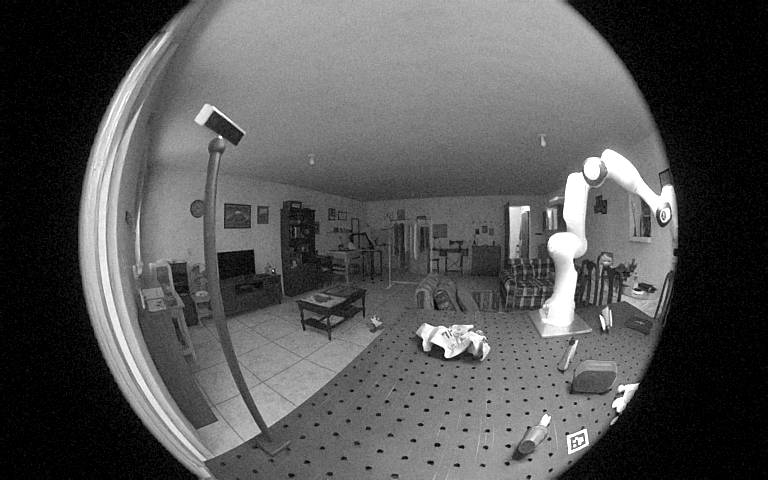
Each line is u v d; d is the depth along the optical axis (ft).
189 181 6.882
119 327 0.604
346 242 20.181
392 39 2.376
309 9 1.491
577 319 1.783
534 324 2.111
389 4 1.545
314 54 2.627
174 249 6.265
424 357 1.921
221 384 3.513
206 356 4.517
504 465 0.421
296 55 2.550
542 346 1.595
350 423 1.022
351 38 2.324
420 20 1.855
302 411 1.085
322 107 4.638
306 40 2.208
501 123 4.945
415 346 2.173
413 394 1.373
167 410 0.801
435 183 14.106
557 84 2.327
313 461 0.618
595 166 1.216
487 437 0.718
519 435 0.614
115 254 0.818
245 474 0.308
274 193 12.332
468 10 1.409
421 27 2.020
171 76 1.451
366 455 0.722
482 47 2.204
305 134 6.158
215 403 2.679
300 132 5.957
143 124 1.320
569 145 4.900
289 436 0.796
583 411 0.436
